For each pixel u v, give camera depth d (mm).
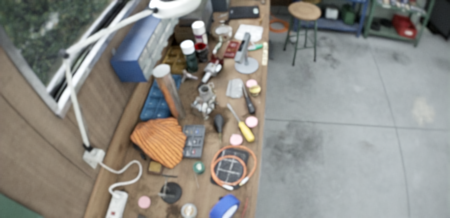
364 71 2394
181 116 1187
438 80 2179
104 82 965
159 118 1188
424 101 2047
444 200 1418
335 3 2851
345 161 1849
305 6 2196
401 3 2232
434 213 1388
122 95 1112
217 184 985
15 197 516
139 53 979
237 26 1615
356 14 2889
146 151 1041
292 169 1886
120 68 1011
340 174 1792
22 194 546
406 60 2426
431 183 1548
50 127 680
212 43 1533
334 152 1913
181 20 1388
